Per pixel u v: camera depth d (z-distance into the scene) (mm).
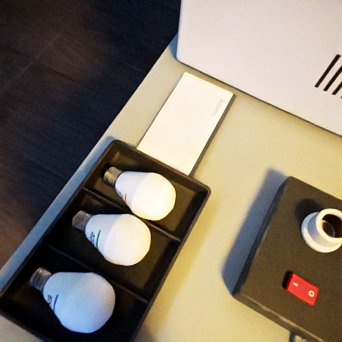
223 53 507
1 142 1286
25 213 1189
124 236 396
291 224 434
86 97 1388
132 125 526
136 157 488
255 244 443
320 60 440
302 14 403
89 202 470
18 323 385
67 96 1384
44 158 1273
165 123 522
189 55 545
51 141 1302
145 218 439
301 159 523
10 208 1193
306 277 410
